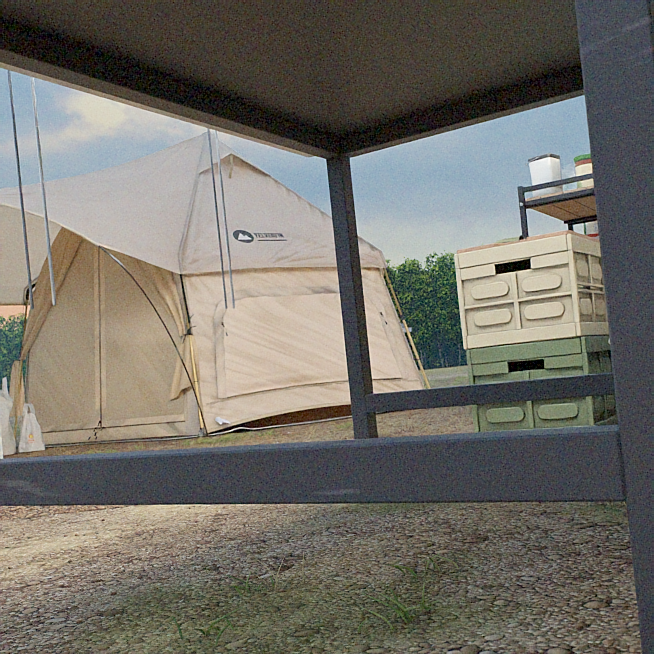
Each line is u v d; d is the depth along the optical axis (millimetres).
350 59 1348
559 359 2523
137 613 1041
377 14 1189
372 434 1789
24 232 1220
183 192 5596
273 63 1331
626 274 449
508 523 1364
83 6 1073
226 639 895
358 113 1632
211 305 5109
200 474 619
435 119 1659
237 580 1162
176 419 4973
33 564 1439
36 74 1210
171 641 909
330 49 1298
